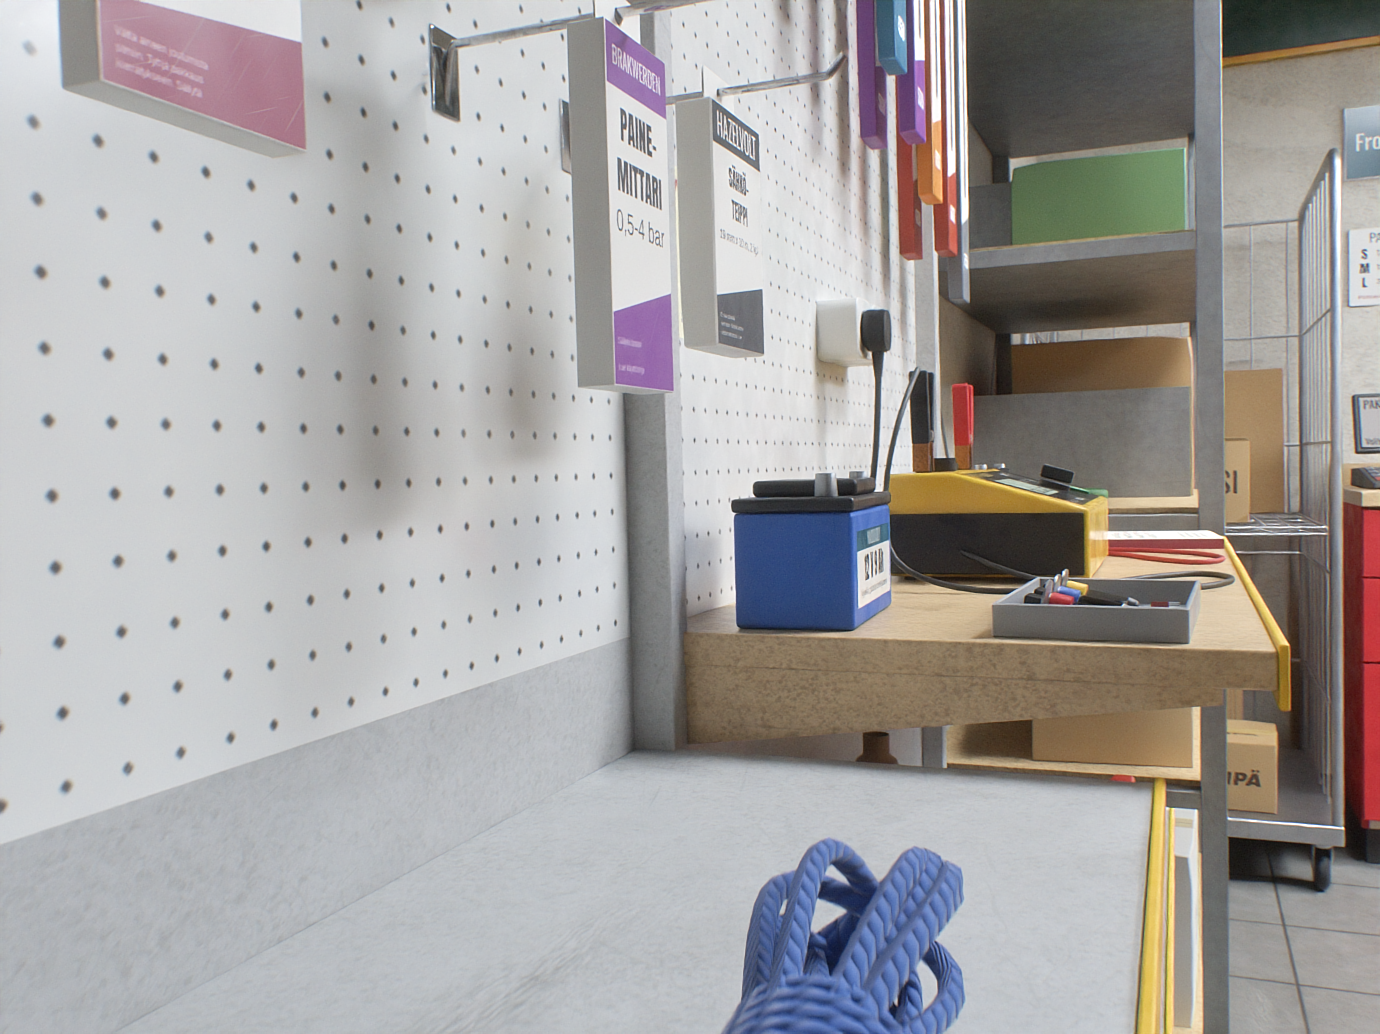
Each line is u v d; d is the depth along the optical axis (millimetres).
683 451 906
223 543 468
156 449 438
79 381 408
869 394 1456
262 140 343
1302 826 2608
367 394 553
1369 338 3233
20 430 387
